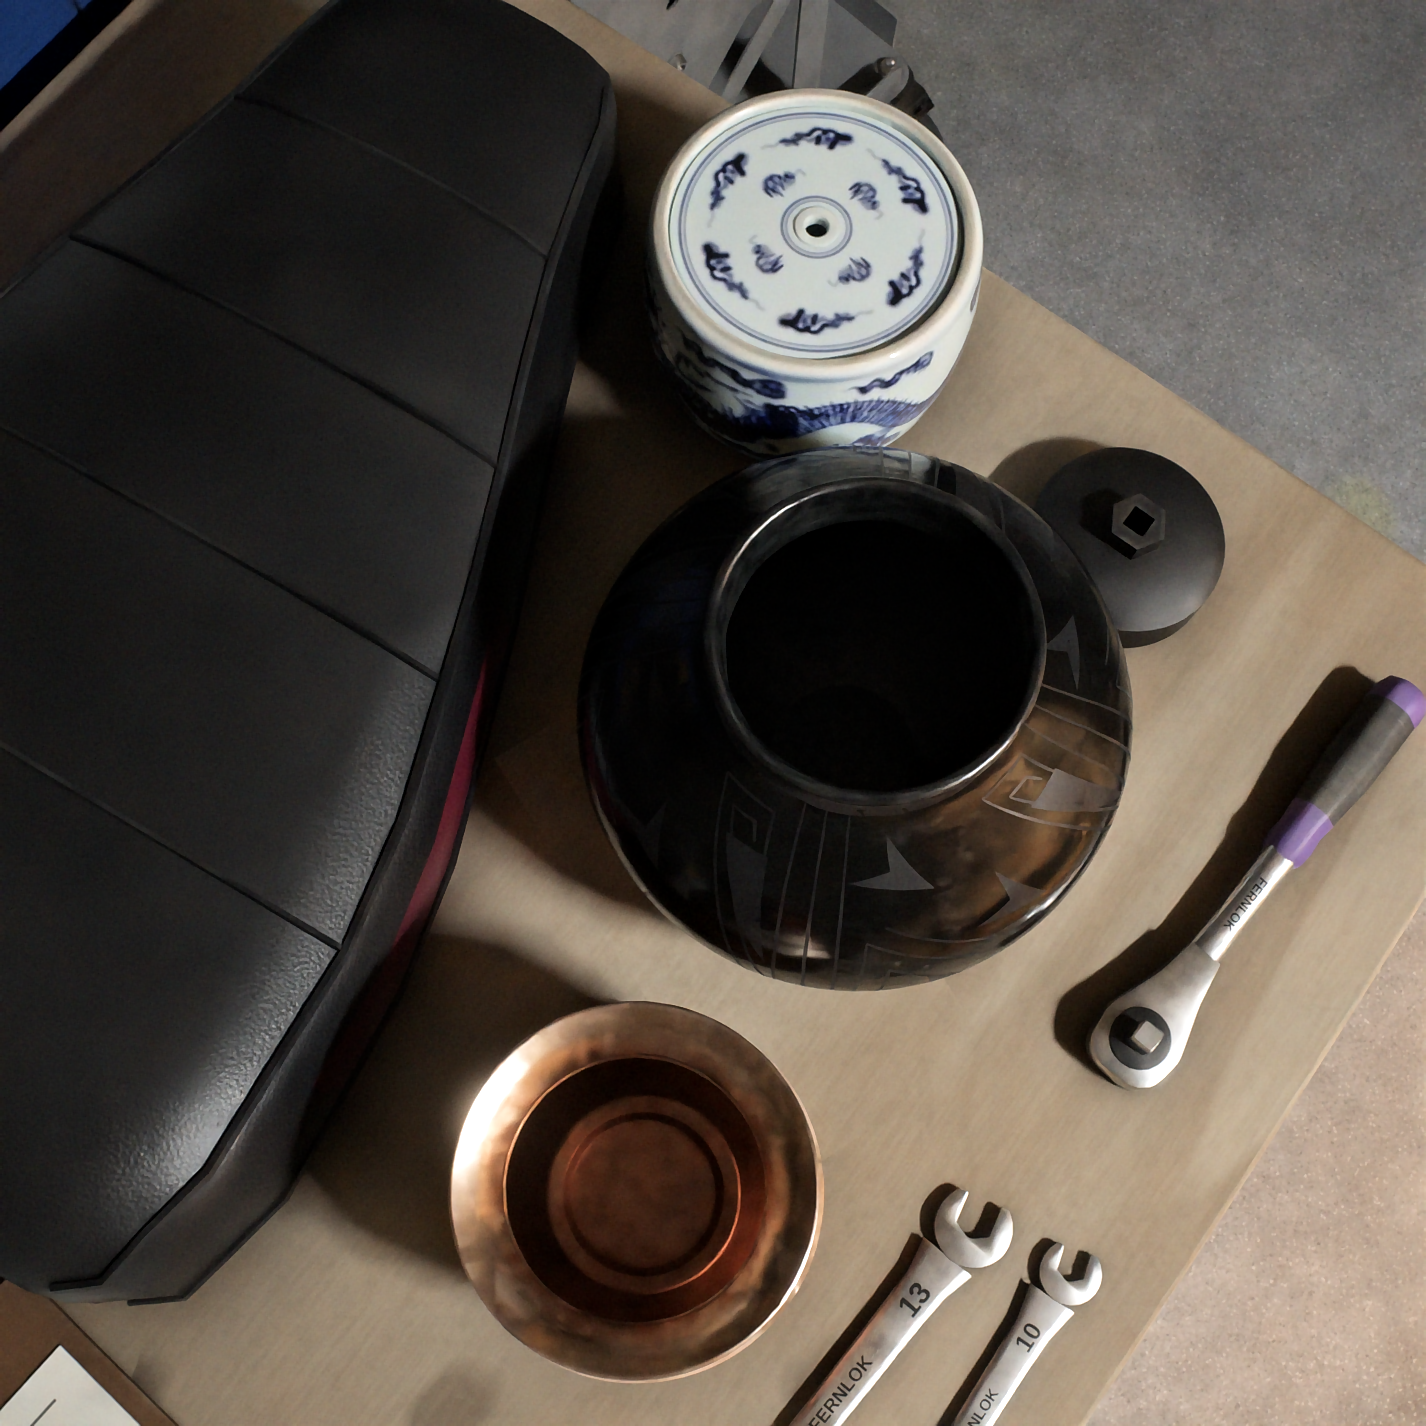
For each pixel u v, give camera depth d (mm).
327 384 634
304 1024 581
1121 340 1682
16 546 614
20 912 570
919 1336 630
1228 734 696
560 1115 642
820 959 580
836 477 602
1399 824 686
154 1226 548
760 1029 661
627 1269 634
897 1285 631
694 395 682
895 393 658
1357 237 1719
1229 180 1735
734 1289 535
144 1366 622
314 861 598
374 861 604
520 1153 631
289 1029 580
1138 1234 641
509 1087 546
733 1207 641
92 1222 547
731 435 695
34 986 562
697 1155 645
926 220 656
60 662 603
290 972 586
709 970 667
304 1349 625
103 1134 550
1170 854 682
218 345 635
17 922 569
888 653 689
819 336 642
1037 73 1766
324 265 641
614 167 695
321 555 622
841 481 557
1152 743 694
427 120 652
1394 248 1717
